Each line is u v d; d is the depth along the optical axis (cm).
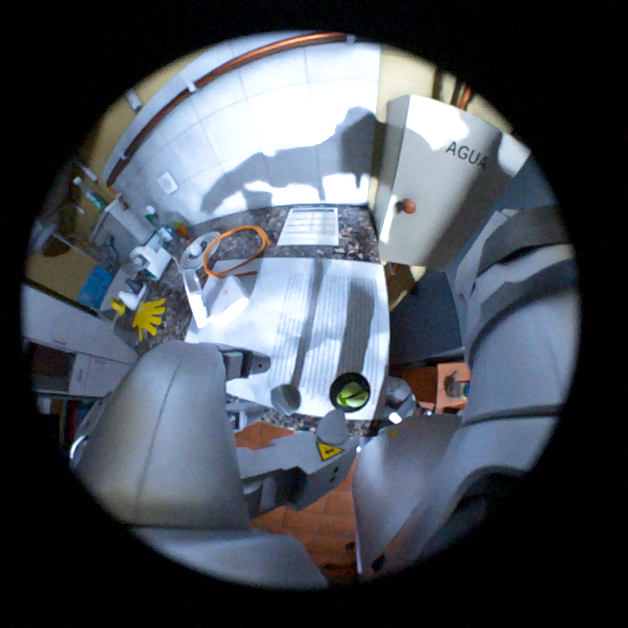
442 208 20.4
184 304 32.5
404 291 78.0
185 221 49.5
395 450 12.1
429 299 53.6
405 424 16.8
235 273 33.3
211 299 28.3
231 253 36.8
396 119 10.4
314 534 38.9
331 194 37.6
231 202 42.8
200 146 21.3
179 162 24.2
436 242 29.6
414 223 27.6
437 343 44.7
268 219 41.1
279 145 24.2
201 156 24.4
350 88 8.9
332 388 17.1
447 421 10.3
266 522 47.1
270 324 26.8
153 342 29.5
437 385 46.9
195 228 50.3
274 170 31.7
